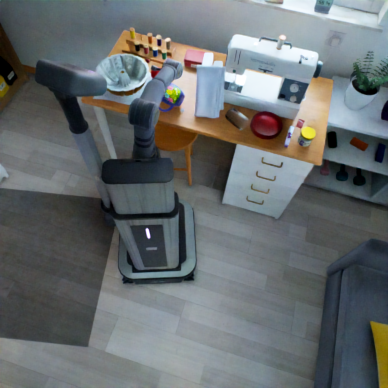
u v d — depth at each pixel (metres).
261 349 1.824
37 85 2.672
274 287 1.984
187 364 1.778
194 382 1.739
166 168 0.986
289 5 1.672
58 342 1.807
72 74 0.755
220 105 1.600
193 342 1.829
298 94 1.505
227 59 1.487
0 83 2.435
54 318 1.863
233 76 1.640
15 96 2.611
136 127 1.087
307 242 2.125
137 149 1.189
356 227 2.185
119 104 1.644
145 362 1.775
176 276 1.809
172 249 1.471
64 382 1.720
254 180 1.838
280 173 1.710
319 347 1.745
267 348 1.827
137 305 1.910
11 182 2.255
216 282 1.987
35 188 2.240
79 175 2.298
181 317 1.888
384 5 1.607
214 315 1.899
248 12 1.766
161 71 1.186
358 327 1.485
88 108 2.580
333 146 2.022
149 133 1.117
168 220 1.179
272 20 1.764
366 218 2.218
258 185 1.869
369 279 1.589
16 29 2.378
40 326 1.841
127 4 1.940
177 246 1.480
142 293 1.943
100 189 1.218
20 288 1.933
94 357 1.779
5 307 1.881
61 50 2.423
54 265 2.002
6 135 2.434
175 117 1.617
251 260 2.057
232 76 1.640
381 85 1.899
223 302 1.934
